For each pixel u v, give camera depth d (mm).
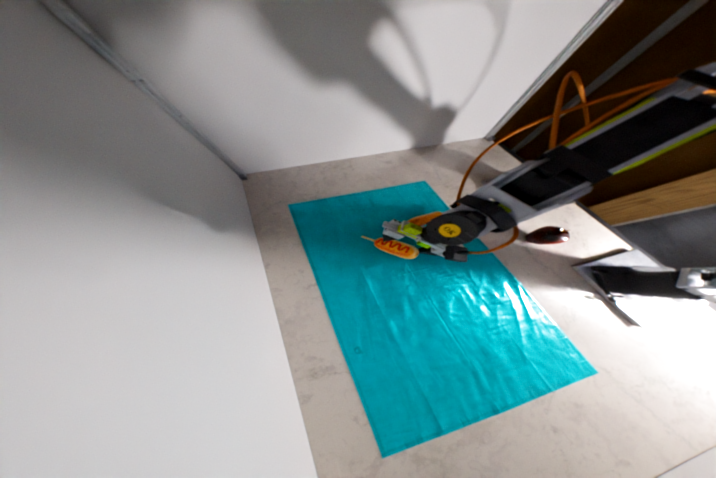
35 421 96
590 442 303
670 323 394
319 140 516
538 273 442
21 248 118
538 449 298
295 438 271
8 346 99
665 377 348
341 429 304
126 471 116
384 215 512
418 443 298
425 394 327
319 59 333
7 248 113
